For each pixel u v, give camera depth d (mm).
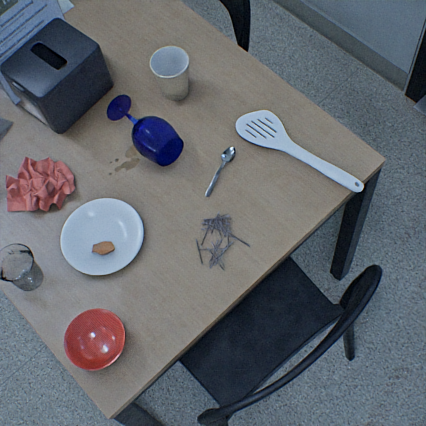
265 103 1470
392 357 1919
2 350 2032
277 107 1462
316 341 1959
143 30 1596
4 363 2013
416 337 1939
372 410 1858
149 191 1395
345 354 1901
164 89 1452
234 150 1415
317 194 1357
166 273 1308
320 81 2378
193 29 1584
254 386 1470
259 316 1544
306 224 1329
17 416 1937
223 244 1326
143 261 1324
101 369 1234
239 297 1279
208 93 1495
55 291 1312
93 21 1623
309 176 1378
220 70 1522
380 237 2089
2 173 1448
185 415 1897
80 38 1405
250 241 1323
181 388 1932
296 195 1360
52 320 1285
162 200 1383
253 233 1331
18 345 2034
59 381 1973
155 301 1284
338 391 1889
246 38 1687
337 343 1951
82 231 1359
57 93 1373
